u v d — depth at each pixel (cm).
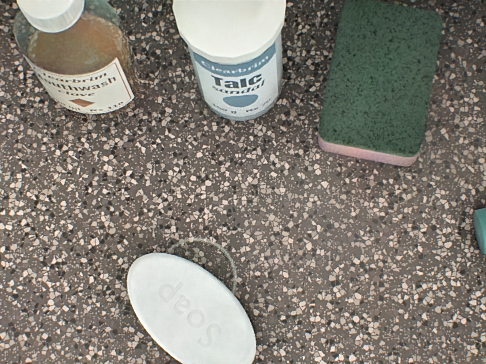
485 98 81.1
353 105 78.1
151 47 83.0
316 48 82.4
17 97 82.8
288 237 79.8
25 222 80.9
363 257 79.3
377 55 78.8
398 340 78.0
